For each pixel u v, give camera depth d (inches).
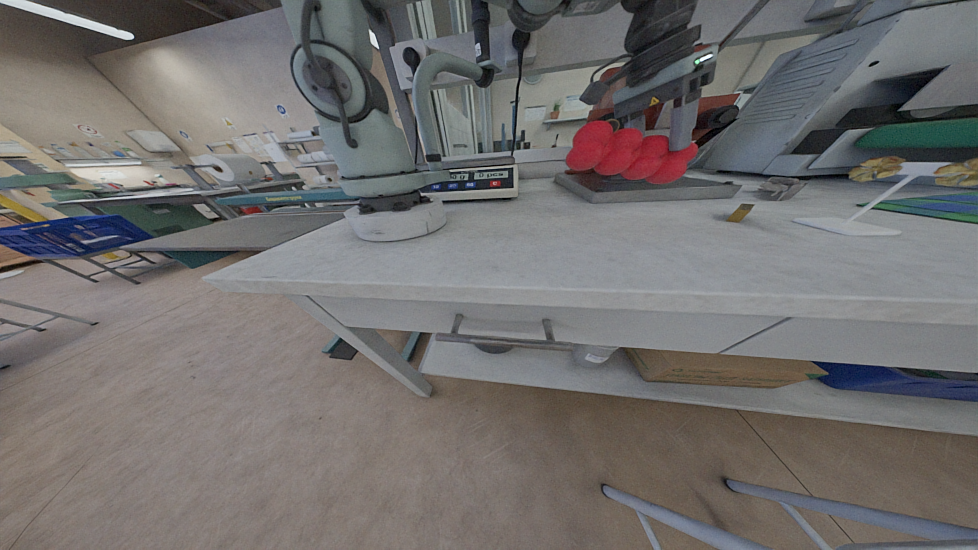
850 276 5.44
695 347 9.32
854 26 15.95
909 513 16.95
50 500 21.69
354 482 21.14
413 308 10.09
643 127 9.93
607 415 24.64
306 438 24.90
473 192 16.44
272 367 34.28
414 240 10.35
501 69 15.07
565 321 9.14
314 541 18.00
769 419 23.12
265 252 10.45
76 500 21.53
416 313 10.43
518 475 20.68
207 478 22.30
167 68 107.10
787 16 15.32
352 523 18.73
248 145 132.05
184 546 18.30
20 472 24.06
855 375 18.49
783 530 16.69
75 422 28.71
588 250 7.92
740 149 18.41
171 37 97.74
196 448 24.85
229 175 62.23
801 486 18.65
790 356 8.84
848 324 6.94
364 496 20.19
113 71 111.33
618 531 17.25
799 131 14.79
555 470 20.79
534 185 22.93
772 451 20.81
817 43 13.87
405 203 10.33
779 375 17.91
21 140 84.65
